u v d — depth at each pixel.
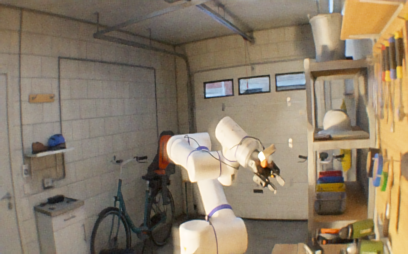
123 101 4.246
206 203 1.615
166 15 3.823
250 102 4.959
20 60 2.607
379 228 1.179
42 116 2.910
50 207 2.658
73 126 3.345
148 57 4.856
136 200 4.439
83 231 2.971
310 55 4.511
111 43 4.011
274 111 4.776
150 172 4.181
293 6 3.688
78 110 3.428
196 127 5.447
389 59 0.715
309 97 1.682
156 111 5.027
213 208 1.541
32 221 2.695
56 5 2.813
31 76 2.766
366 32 1.182
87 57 3.577
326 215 1.758
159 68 5.159
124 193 4.187
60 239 2.660
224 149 1.333
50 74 3.019
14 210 2.489
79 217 2.934
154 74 5.012
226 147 1.317
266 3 3.584
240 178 5.112
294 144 4.650
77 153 3.391
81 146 3.458
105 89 3.894
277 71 4.714
